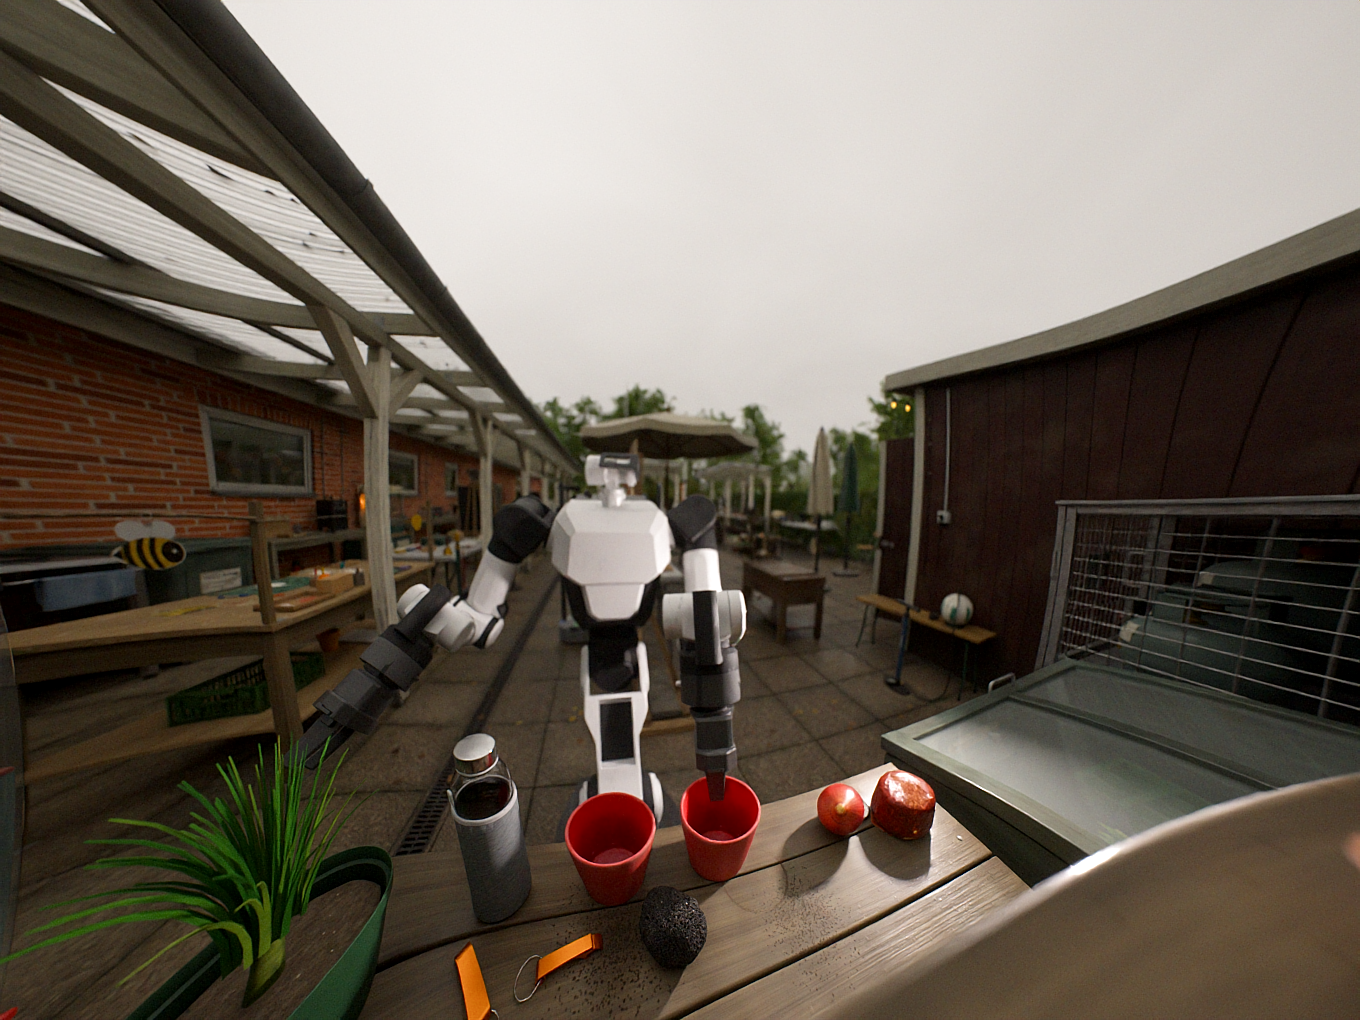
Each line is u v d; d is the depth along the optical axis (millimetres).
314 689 1381
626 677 832
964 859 341
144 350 1968
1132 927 73
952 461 2266
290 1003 204
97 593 1611
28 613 1776
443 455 6968
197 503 2255
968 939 68
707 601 427
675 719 1832
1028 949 67
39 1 667
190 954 758
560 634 2908
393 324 1600
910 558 2645
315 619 1314
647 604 795
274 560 2426
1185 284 1107
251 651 1075
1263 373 1051
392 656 419
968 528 2144
